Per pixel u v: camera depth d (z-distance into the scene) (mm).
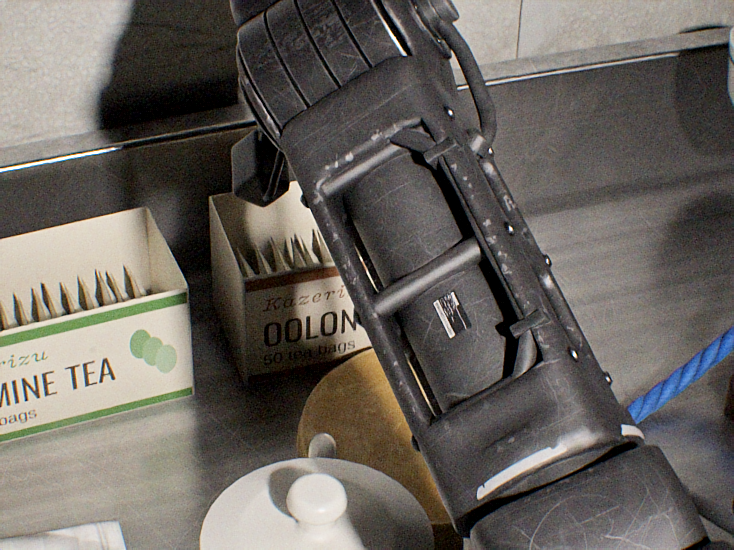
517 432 486
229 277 861
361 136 537
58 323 801
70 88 881
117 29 869
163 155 889
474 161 528
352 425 814
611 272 962
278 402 867
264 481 641
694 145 1024
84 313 805
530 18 957
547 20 962
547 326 498
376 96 538
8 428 830
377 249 539
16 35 849
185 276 944
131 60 884
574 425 483
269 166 645
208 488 816
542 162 988
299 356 874
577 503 470
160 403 863
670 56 971
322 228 538
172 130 888
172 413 858
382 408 824
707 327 924
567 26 974
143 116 910
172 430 848
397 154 538
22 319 849
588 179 1010
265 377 876
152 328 828
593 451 487
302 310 854
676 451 845
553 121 971
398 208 533
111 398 846
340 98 545
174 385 858
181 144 889
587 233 991
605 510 467
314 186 540
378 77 540
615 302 940
